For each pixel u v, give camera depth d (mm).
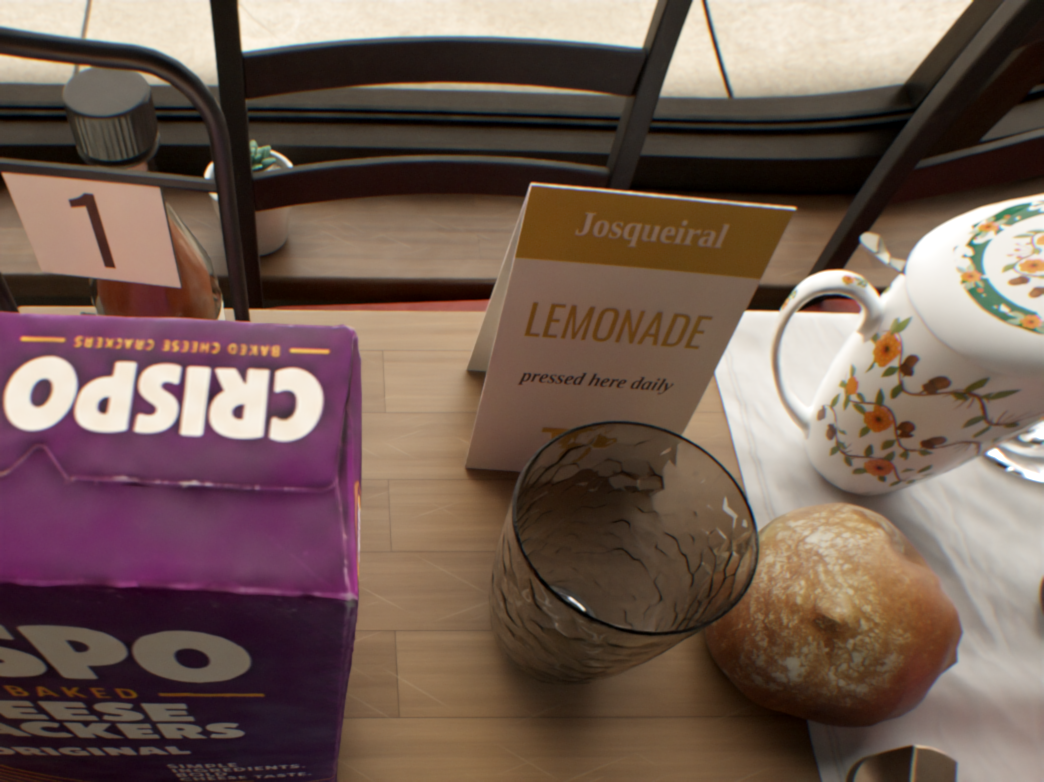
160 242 247
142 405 140
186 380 142
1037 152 746
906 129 709
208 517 131
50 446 135
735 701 344
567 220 288
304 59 621
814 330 434
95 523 130
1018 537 383
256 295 791
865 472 361
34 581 125
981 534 383
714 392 415
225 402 141
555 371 342
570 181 724
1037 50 820
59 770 256
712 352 329
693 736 336
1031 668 351
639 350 331
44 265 262
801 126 892
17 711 189
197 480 133
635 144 686
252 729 205
